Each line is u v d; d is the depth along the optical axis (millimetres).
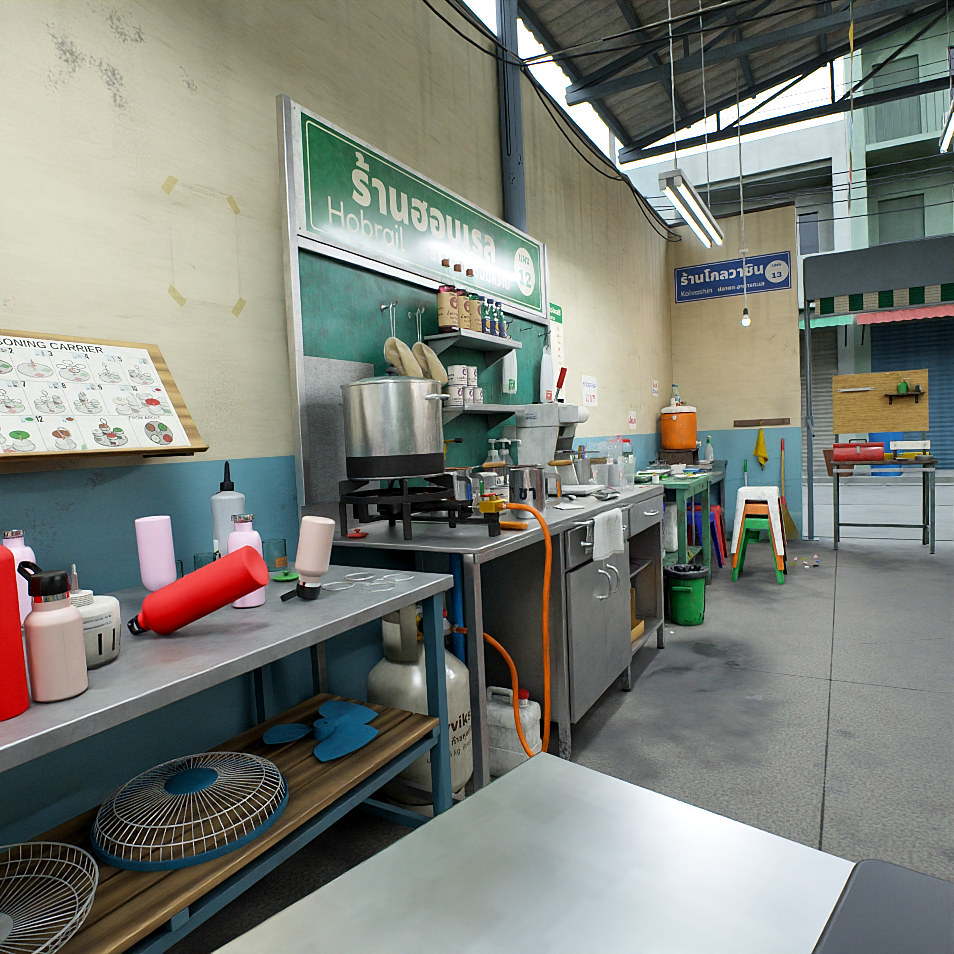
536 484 2145
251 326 1928
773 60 5916
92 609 966
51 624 836
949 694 2541
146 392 1527
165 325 1679
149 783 1166
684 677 2896
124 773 1564
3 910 907
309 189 1937
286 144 1843
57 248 1439
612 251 4957
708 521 4543
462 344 2643
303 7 2112
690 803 1906
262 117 1963
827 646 3190
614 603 2540
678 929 423
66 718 789
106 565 1536
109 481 1546
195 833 1100
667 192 3102
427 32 2760
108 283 1544
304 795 1214
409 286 2402
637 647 2880
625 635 2664
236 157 1878
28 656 838
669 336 6543
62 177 1446
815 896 445
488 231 2918
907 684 2668
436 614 1533
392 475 1823
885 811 1798
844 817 1785
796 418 6094
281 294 2032
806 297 5954
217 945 1419
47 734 756
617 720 2496
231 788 1248
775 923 423
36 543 1398
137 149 1607
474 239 2806
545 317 3465
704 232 3903
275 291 2011
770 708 2524
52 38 1419
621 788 603
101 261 1529
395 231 2311
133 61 1593
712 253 6358
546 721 1727
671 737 2332
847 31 5640
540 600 2176
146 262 1631
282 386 2034
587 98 5417
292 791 1231
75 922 886
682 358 6584
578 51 5203
